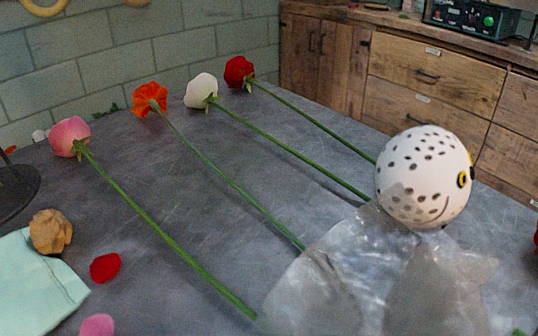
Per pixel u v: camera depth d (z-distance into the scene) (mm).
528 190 1161
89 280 247
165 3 1466
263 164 392
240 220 313
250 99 556
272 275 259
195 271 261
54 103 1317
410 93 1476
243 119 492
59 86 1300
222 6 1689
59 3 1069
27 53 1133
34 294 213
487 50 1095
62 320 213
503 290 232
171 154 412
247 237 294
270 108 524
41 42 1155
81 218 310
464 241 282
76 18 1213
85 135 403
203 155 381
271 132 457
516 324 205
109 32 1351
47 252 251
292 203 333
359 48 1601
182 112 517
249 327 220
